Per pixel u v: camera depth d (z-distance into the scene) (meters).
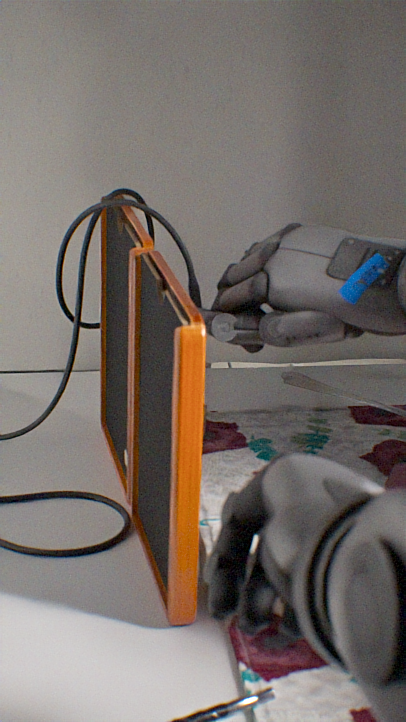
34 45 1.015
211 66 1.045
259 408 1.054
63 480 0.919
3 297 1.089
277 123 1.068
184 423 0.690
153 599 0.774
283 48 1.045
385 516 0.366
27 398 1.058
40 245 1.076
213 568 0.565
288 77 1.054
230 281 0.829
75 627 0.743
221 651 0.725
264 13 1.033
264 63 1.049
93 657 0.716
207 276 1.116
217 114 1.061
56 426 1.007
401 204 1.116
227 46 1.041
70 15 1.010
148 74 1.040
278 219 1.099
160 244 1.097
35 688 0.687
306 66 1.053
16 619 0.749
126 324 0.867
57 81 1.028
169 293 0.720
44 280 1.088
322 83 1.062
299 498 0.482
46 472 0.931
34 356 1.112
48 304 1.096
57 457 0.955
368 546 0.362
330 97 1.069
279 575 0.453
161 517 0.770
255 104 1.061
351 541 0.386
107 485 0.914
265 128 1.069
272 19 1.035
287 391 1.090
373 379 1.122
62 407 1.043
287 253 0.785
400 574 0.346
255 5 1.030
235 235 1.104
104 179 1.063
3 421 1.013
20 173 1.052
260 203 1.094
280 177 1.086
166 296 0.717
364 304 0.757
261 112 1.064
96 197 1.067
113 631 0.740
